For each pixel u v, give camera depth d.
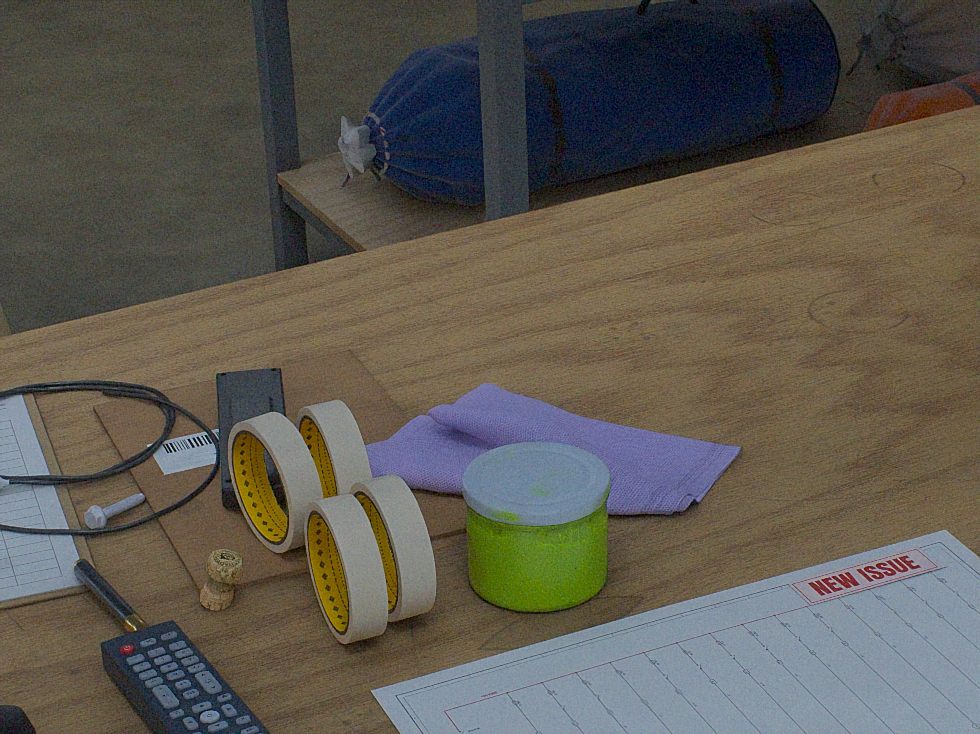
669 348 1.875
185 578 1.597
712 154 3.820
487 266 2.027
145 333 1.936
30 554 1.624
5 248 4.093
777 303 1.940
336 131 4.527
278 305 1.974
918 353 1.850
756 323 1.909
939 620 1.514
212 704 1.418
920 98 3.560
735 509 1.649
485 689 1.465
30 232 4.151
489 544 1.529
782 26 3.790
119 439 1.768
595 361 1.860
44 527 1.656
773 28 3.784
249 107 4.662
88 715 1.459
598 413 1.783
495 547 1.526
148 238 4.107
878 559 1.580
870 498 1.655
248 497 1.636
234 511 1.666
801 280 1.978
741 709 1.434
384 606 1.478
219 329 1.938
